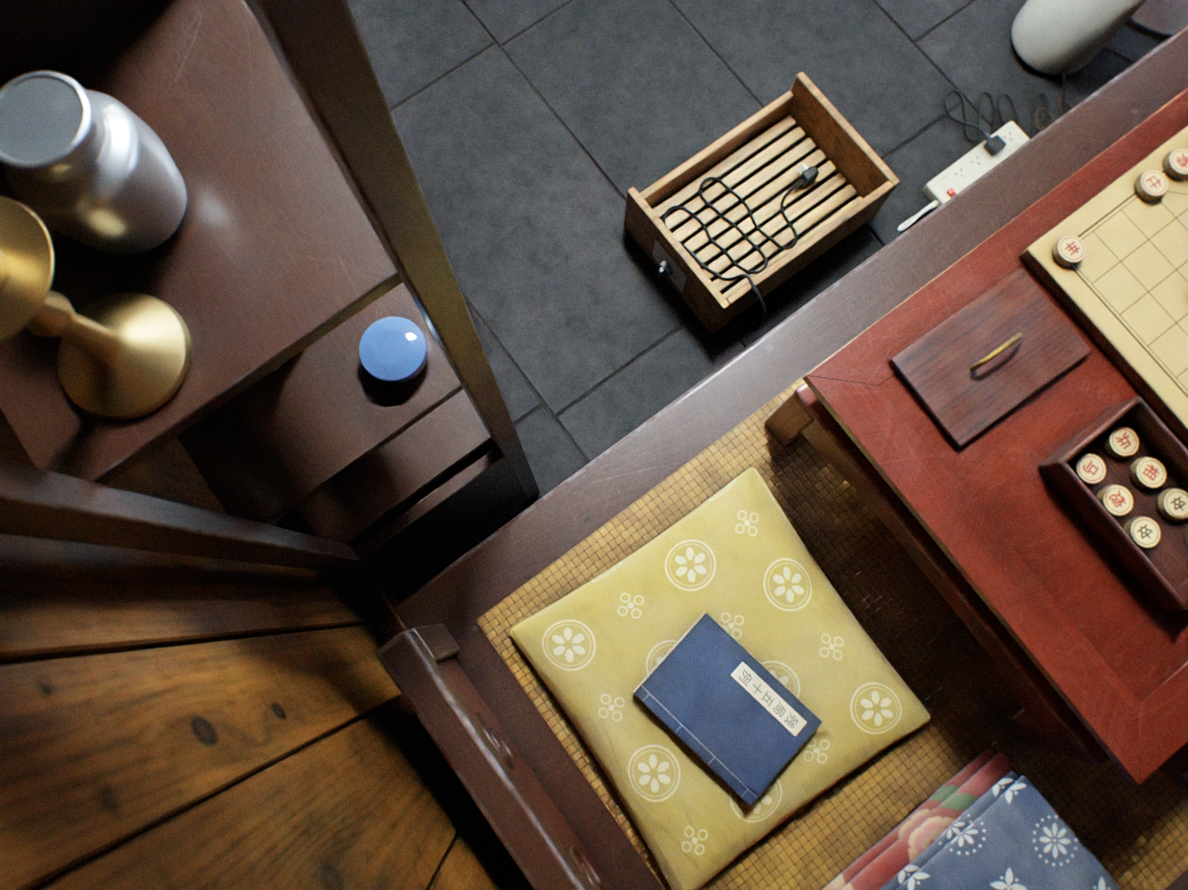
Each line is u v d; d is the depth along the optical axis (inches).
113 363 20.50
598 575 45.39
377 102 13.89
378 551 45.01
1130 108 51.17
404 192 16.75
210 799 21.10
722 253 66.56
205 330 21.83
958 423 36.52
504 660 44.49
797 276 68.07
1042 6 66.82
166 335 21.22
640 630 42.67
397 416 33.46
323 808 26.46
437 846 33.51
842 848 42.59
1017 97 71.41
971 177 68.51
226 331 21.82
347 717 34.04
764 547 43.67
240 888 19.61
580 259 68.40
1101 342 37.39
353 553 43.44
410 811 33.38
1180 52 51.97
